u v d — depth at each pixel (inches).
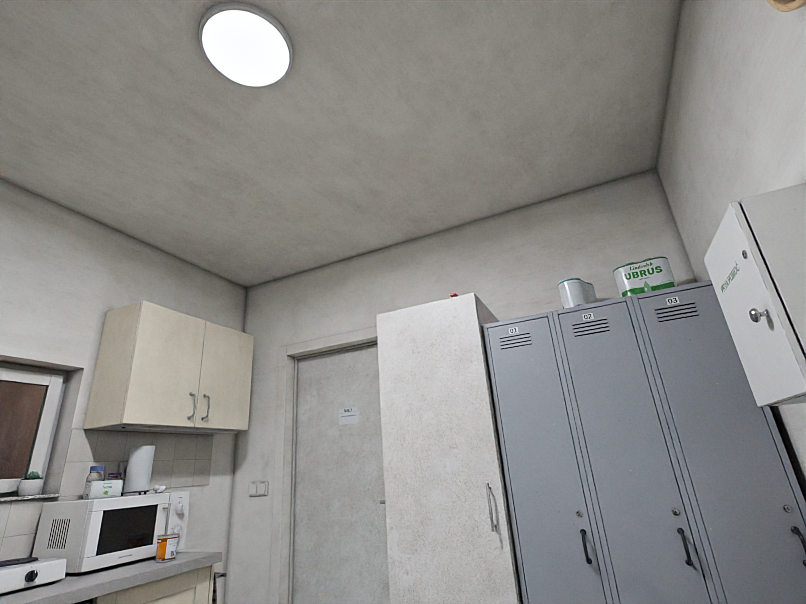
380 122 72.64
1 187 78.79
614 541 58.80
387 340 82.10
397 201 94.53
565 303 78.48
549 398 68.04
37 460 78.02
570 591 59.17
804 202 37.86
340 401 110.03
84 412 83.32
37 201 83.78
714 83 52.62
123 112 67.00
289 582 99.82
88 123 68.53
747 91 45.17
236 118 69.67
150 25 54.64
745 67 44.43
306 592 98.21
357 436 104.89
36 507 73.17
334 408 110.15
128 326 86.26
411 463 72.64
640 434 61.33
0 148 72.15
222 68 58.20
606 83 68.27
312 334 115.50
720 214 60.63
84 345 85.94
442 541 66.69
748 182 49.82
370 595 91.92
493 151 81.43
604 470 61.86
